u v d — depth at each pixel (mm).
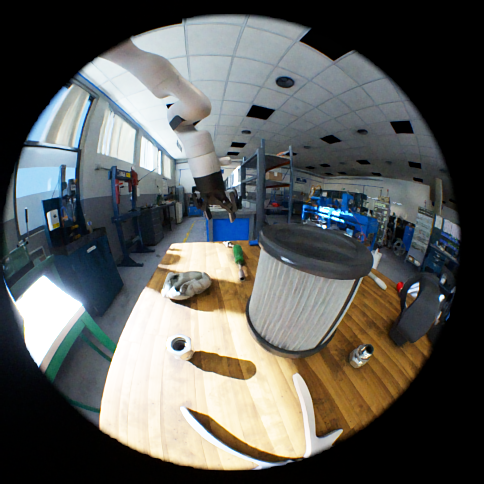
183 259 398
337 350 105
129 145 1803
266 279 113
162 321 177
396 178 2037
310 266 71
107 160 1255
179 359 112
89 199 1063
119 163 1621
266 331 118
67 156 446
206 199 344
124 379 61
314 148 3340
